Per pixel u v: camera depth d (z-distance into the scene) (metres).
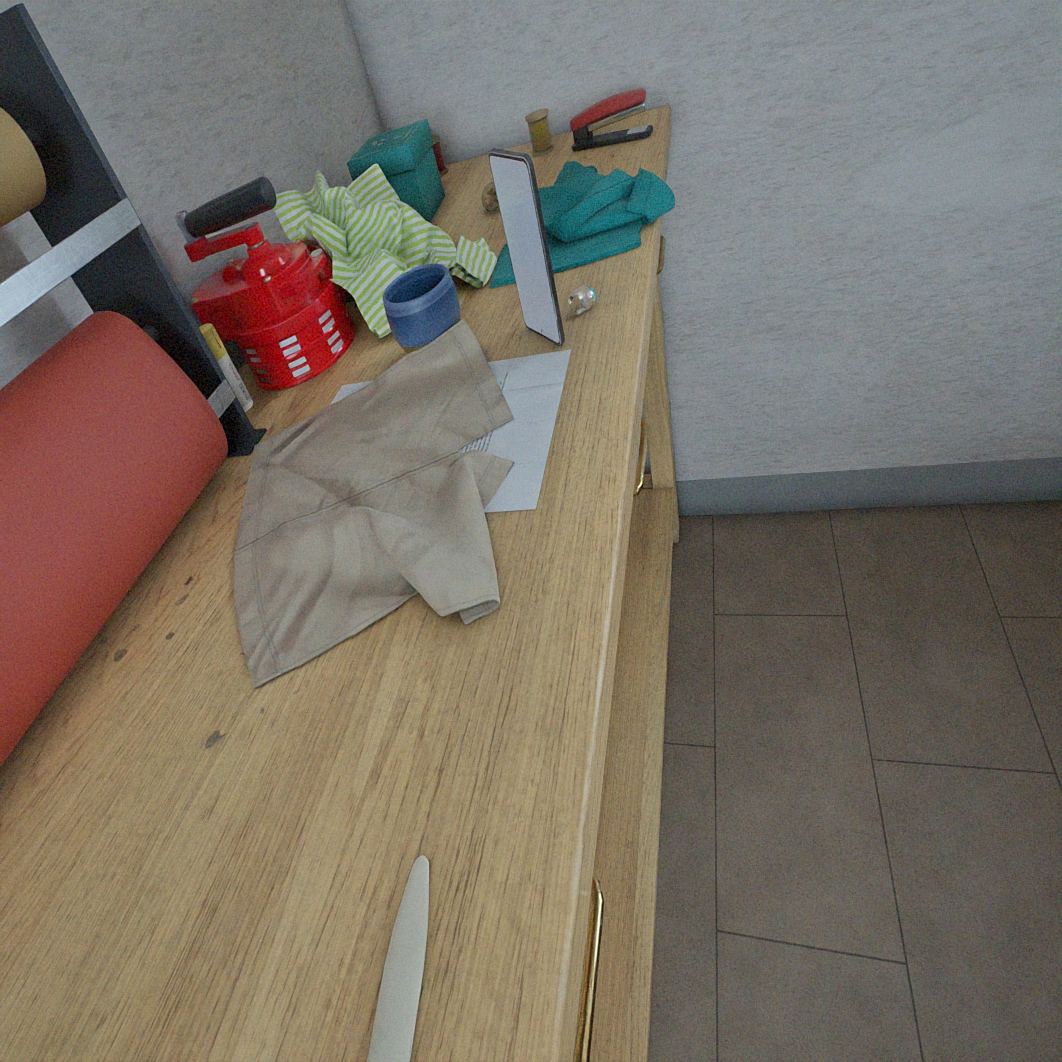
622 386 0.563
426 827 0.339
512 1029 0.267
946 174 1.073
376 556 0.490
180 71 0.773
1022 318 1.183
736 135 1.113
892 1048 0.886
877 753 1.153
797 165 1.119
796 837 1.100
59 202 0.554
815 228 1.175
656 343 1.298
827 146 1.090
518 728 0.363
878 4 0.959
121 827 0.397
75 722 0.475
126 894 0.364
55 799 0.428
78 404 0.509
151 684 0.479
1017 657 1.194
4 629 0.432
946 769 1.103
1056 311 1.161
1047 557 1.311
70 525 0.481
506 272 0.793
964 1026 0.880
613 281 0.705
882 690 1.227
